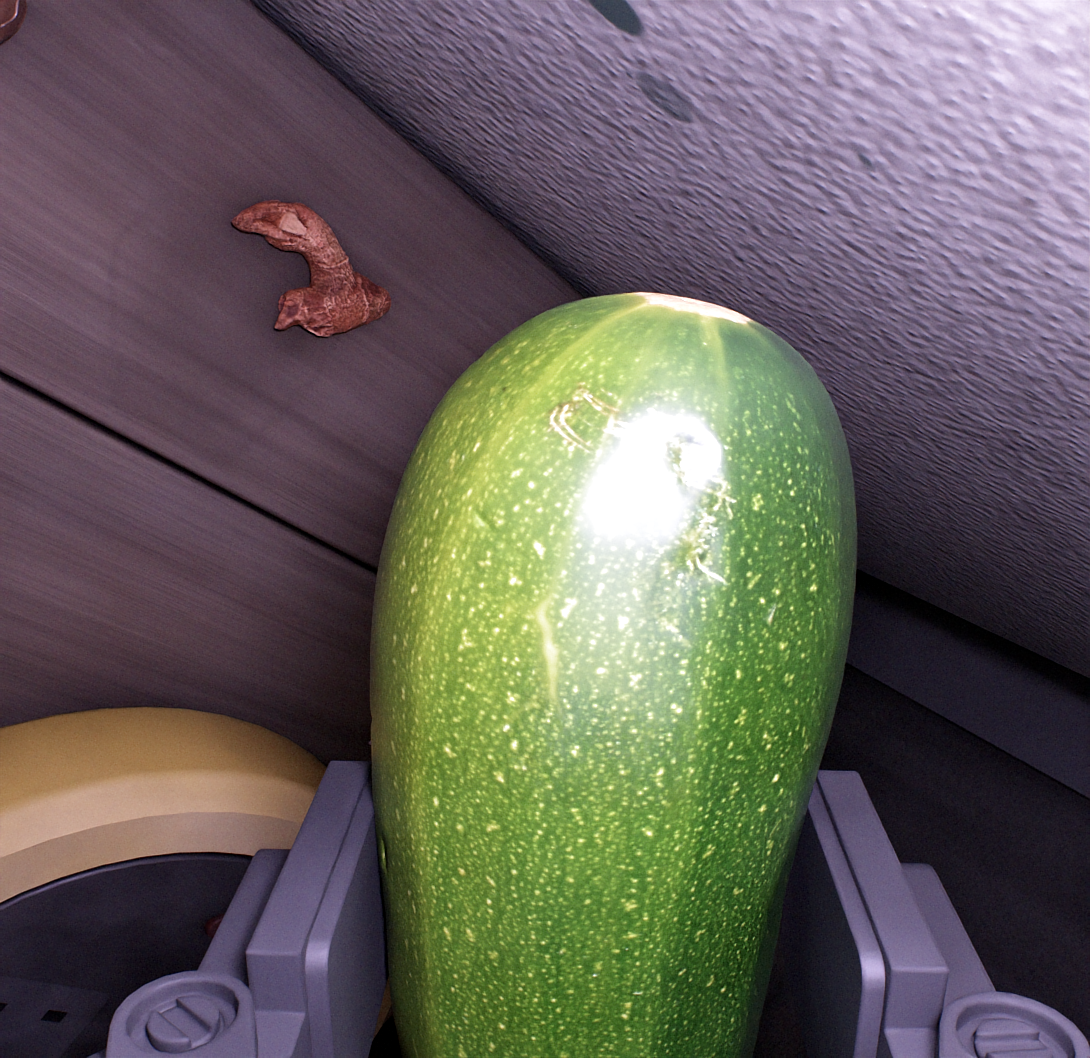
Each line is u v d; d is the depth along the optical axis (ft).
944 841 5.274
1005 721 5.232
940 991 0.345
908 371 1.097
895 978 0.344
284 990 0.355
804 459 0.351
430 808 0.382
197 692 1.481
